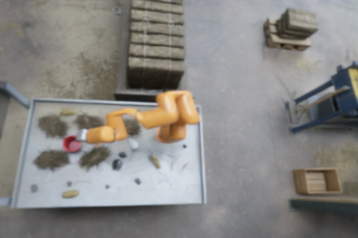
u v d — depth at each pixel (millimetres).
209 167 2428
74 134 1515
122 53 2080
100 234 2055
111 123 1008
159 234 2142
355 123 2535
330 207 1960
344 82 1999
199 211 2270
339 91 1997
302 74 3052
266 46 3090
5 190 2027
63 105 1560
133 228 2118
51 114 1528
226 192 2377
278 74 2978
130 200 1451
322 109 2496
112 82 2528
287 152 2649
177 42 1803
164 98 998
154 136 1608
